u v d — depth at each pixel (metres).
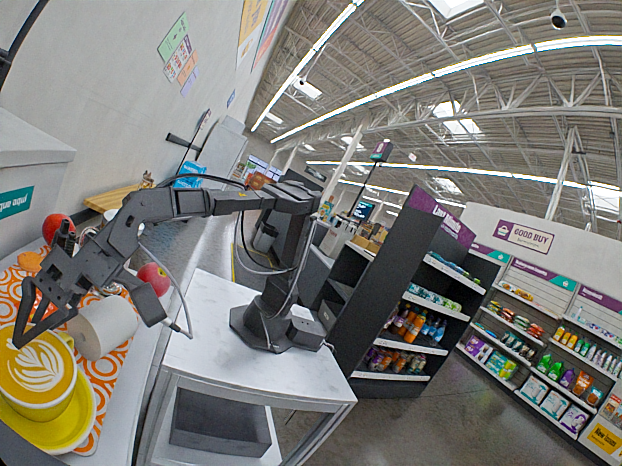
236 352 0.530
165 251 1.992
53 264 0.143
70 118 0.662
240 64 3.714
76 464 0.100
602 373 1.502
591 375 1.634
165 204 0.281
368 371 1.425
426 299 1.442
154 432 0.403
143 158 1.786
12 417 0.072
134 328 0.297
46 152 0.294
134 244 0.240
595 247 2.273
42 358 0.134
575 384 1.670
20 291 0.219
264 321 0.607
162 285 0.436
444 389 1.975
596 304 1.990
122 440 0.169
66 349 0.166
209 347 0.496
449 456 1.054
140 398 0.268
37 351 0.135
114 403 0.206
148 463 0.418
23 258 0.261
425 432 1.255
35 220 0.328
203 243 2.686
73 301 0.208
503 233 3.768
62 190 0.813
